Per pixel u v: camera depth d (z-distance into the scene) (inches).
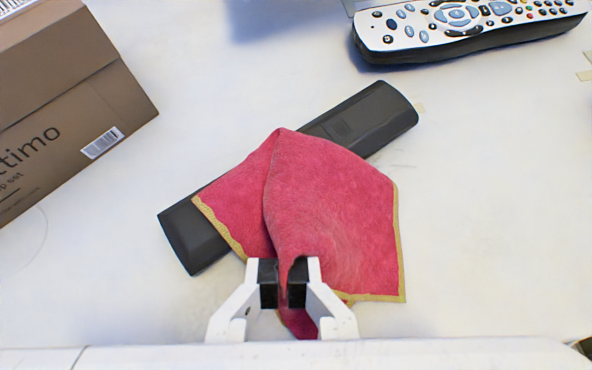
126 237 8.11
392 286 7.35
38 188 8.24
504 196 8.46
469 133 9.29
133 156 9.10
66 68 6.78
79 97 7.44
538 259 7.76
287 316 6.89
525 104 9.70
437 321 7.21
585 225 8.10
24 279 7.70
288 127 9.45
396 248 7.74
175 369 3.53
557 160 8.89
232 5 11.72
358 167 7.73
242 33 11.11
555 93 9.86
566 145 9.08
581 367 3.62
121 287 7.60
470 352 3.78
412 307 7.34
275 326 7.21
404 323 7.20
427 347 3.84
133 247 8.00
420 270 7.68
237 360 3.63
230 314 4.49
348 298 6.68
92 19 6.52
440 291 7.48
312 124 8.49
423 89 9.98
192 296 7.50
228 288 7.56
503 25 9.65
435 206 8.36
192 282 7.63
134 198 8.56
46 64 6.44
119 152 9.16
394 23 9.61
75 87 7.22
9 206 7.96
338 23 11.26
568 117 9.48
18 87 6.34
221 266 7.78
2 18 6.10
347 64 10.45
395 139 9.23
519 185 8.58
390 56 9.42
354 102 8.70
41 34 6.04
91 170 8.93
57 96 7.06
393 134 8.60
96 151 8.83
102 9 11.71
